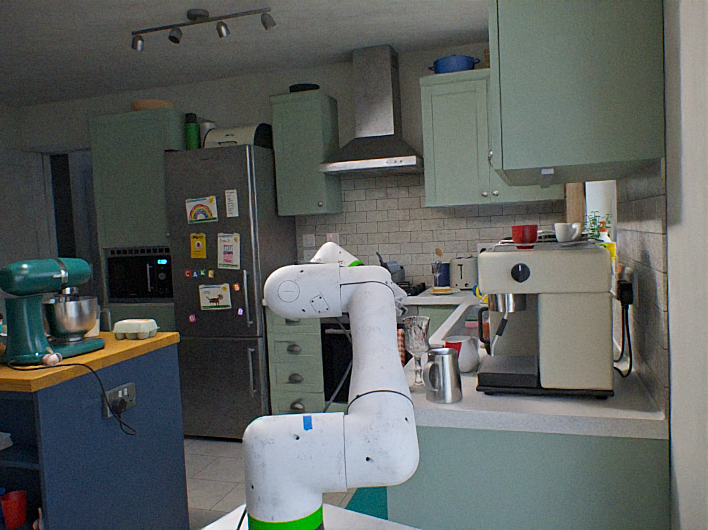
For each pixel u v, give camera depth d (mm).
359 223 3934
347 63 3885
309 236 4039
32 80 3978
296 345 3509
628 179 1495
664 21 1078
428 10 3033
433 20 3185
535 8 1145
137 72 3908
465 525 1265
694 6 876
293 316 1305
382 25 3225
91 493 1941
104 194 3855
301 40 3413
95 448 1964
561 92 1142
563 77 1139
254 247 3470
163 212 3730
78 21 2951
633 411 1187
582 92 1131
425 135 3445
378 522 1140
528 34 1152
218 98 4190
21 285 1921
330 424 999
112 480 2037
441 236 3775
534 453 1210
